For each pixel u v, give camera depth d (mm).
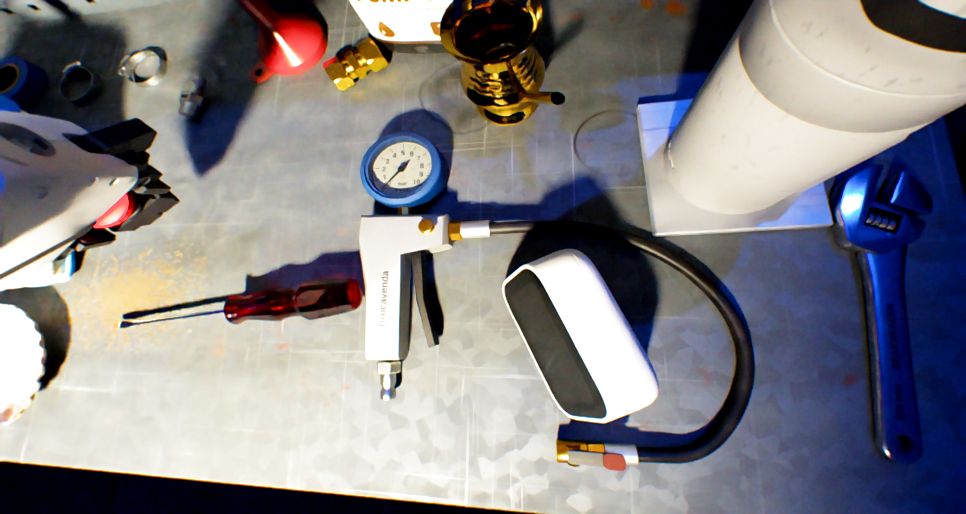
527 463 304
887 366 270
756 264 305
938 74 131
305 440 337
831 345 286
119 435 367
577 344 248
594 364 243
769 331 294
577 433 302
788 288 298
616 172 339
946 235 288
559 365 279
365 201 374
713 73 222
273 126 411
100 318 397
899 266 280
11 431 388
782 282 300
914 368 274
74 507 1280
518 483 302
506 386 318
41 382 394
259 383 354
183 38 459
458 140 371
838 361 283
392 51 405
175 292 388
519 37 325
